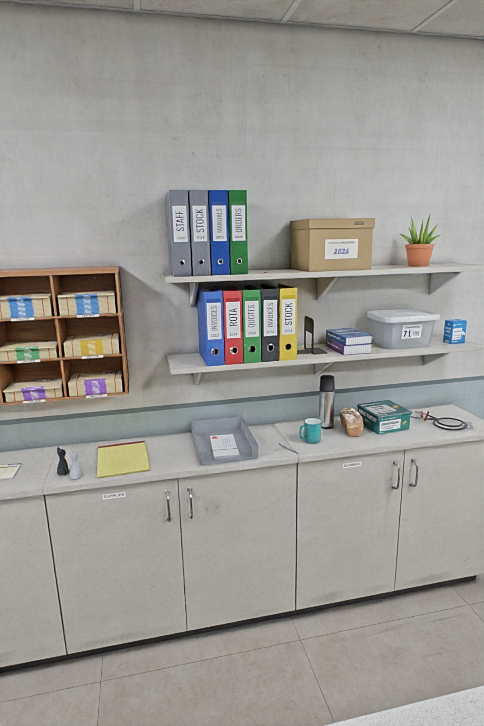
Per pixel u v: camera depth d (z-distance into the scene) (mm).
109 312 1900
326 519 2165
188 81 1943
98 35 1834
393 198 2262
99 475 1890
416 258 2172
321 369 2301
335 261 2005
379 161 2202
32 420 2143
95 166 1944
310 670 2033
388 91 2132
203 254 1874
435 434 2232
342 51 2047
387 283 2364
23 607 1939
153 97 1929
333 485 2128
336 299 2325
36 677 2026
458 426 2272
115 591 2015
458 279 2448
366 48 2065
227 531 2064
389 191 2249
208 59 1939
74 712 1873
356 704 1882
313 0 1783
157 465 1981
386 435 2232
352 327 2381
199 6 1812
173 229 1825
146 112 1937
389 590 2356
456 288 2458
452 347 2233
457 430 2272
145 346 2173
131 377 2195
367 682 1974
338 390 2452
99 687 1975
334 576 2257
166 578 2055
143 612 2071
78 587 1972
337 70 2061
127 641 2090
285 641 2182
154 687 1970
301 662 2072
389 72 2112
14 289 1977
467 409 2665
